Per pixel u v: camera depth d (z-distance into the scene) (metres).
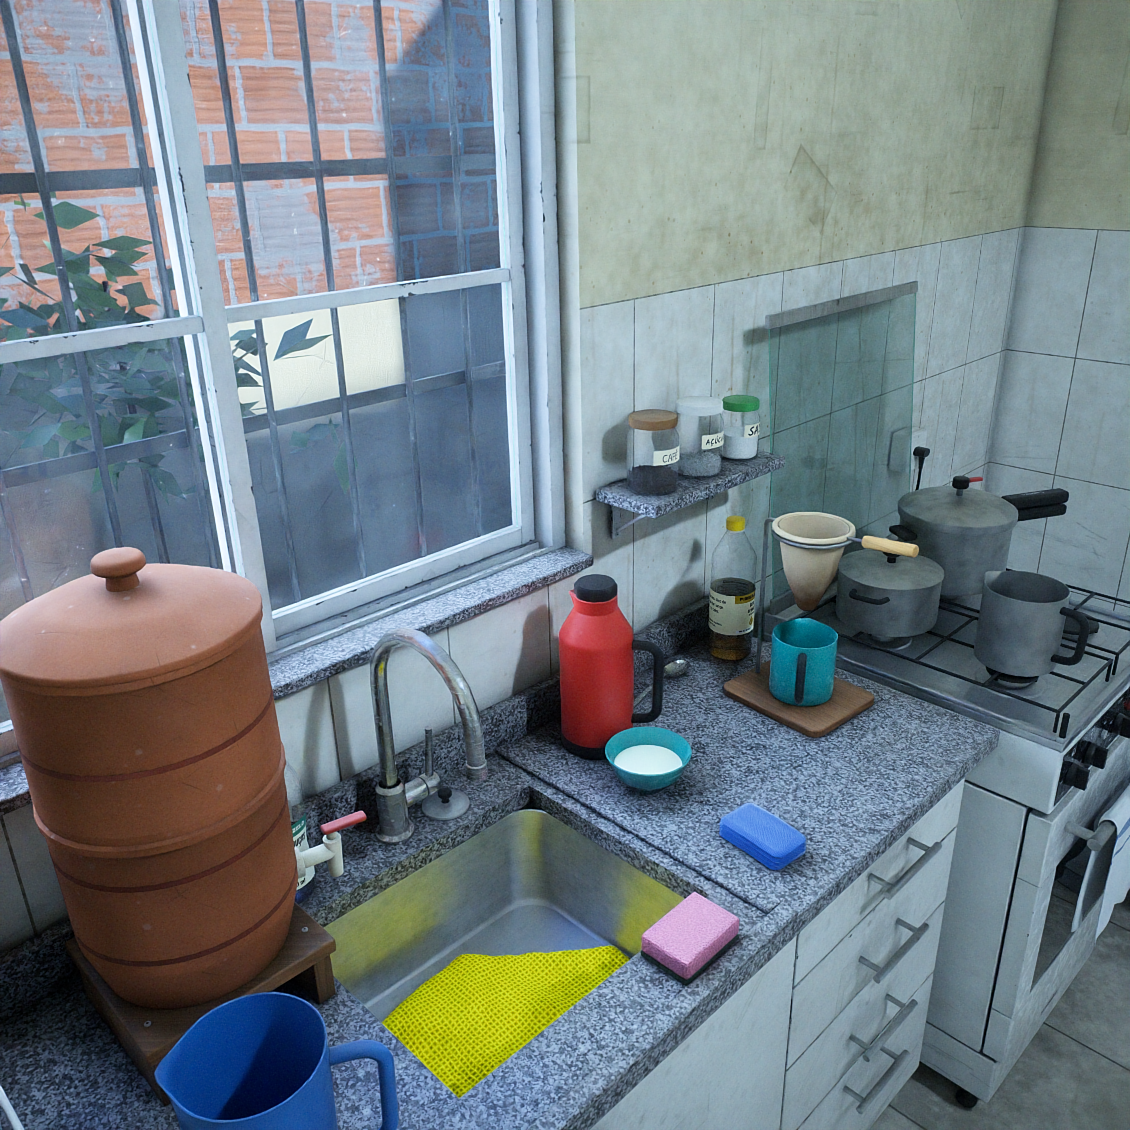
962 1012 1.832
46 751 0.867
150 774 0.873
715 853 1.317
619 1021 1.072
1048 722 1.599
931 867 1.610
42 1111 0.988
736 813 1.347
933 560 1.919
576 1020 1.074
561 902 1.475
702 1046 1.192
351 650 1.313
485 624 1.494
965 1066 1.864
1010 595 1.725
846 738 1.557
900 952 1.492
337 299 1.268
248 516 1.221
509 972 1.356
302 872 1.112
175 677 0.853
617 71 1.387
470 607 1.428
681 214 1.558
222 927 0.965
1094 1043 2.047
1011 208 2.369
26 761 0.895
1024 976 1.738
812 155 1.758
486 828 1.422
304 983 1.115
